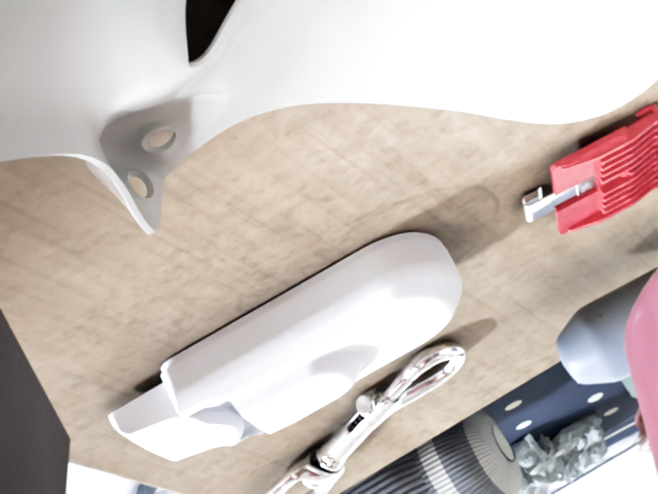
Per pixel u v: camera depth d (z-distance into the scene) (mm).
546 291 619
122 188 387
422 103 435
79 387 526
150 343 522
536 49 424
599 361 604
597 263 618
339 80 426
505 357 657
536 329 646
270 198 479
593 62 421
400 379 618
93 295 482
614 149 525
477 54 426
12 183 419
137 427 537
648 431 398
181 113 415
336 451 640
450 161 505
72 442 557
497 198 539
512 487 855
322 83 426
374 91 431
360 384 618
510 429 939
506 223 557
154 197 415
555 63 426
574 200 552
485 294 598
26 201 428
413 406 659
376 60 424
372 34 418
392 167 493
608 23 410
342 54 421
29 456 139
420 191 513
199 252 487
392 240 527
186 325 522
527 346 657
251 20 391
